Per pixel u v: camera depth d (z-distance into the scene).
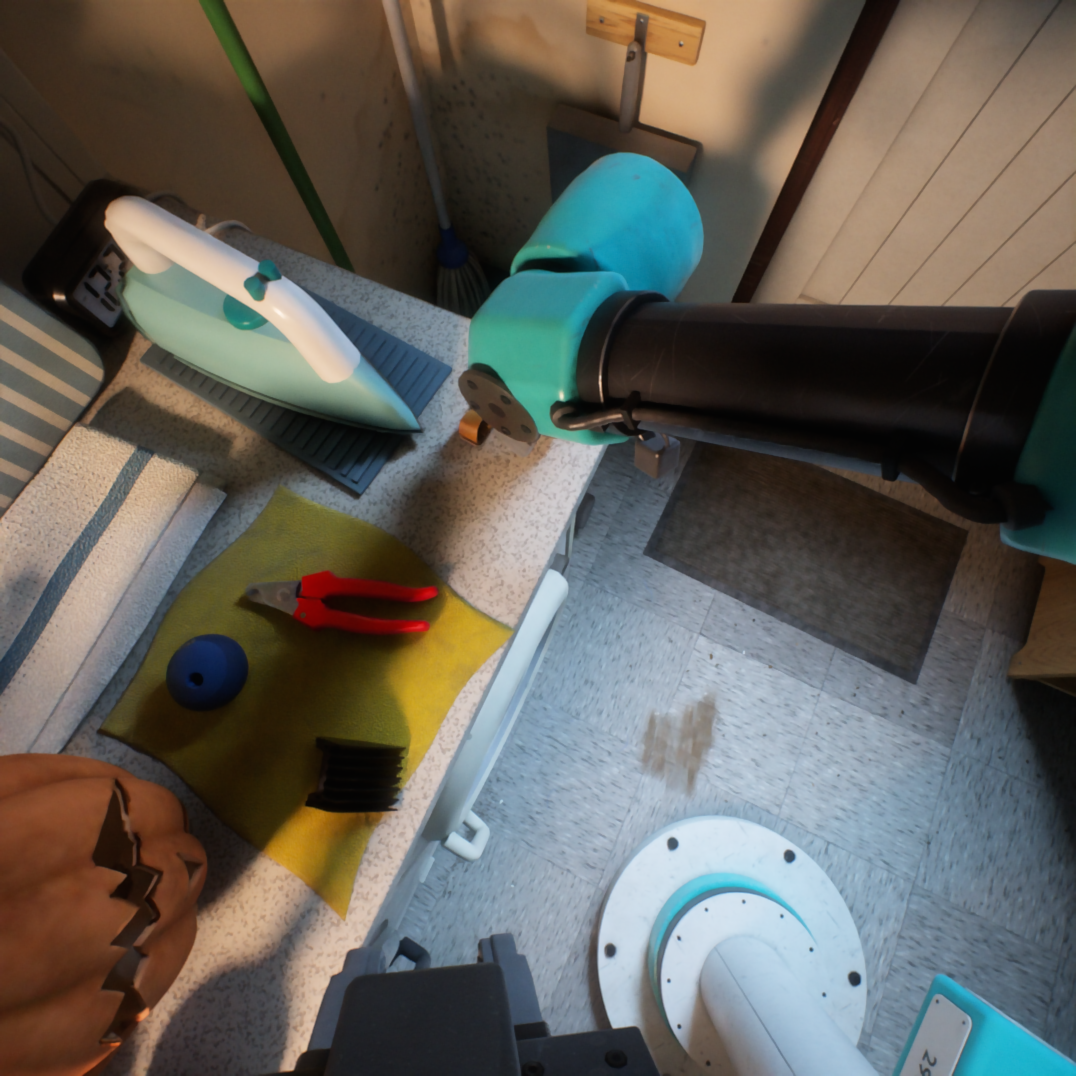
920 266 1.148
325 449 0.509
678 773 1.273
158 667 0.467
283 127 0.698
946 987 0.506
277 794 0.438
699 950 1.060
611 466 1.474
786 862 1.177
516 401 0.266
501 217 1.257
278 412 0.519
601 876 1.226
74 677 0.449
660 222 0.276
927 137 0.941
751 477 1.446
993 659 1.313
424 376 0.525
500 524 0.490
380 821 0.431
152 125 0.632
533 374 0.250
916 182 1.009
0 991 0.246
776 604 1.358
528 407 0.266
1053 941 1.163
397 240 1.148
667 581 1.389
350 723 0.450
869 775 1.258
